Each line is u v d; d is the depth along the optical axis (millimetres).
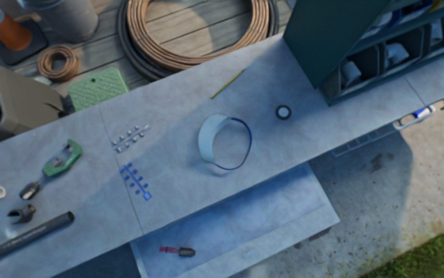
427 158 1771
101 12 1534
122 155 766
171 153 768
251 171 755
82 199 730
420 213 1671
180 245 964
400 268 1581
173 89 825
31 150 768
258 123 796
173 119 798
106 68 1431
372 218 1661
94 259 1584
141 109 806
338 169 1747
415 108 813
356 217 1662
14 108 966
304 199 1012
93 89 1307
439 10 682
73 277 1556
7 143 774
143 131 786
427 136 1815
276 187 1025
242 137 783
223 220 989
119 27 1395
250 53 863
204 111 805
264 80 836
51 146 772
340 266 1582
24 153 766
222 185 744
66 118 797
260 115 803
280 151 772
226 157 766
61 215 691
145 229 709
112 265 1576
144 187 731
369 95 824
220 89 819
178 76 838
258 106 811
